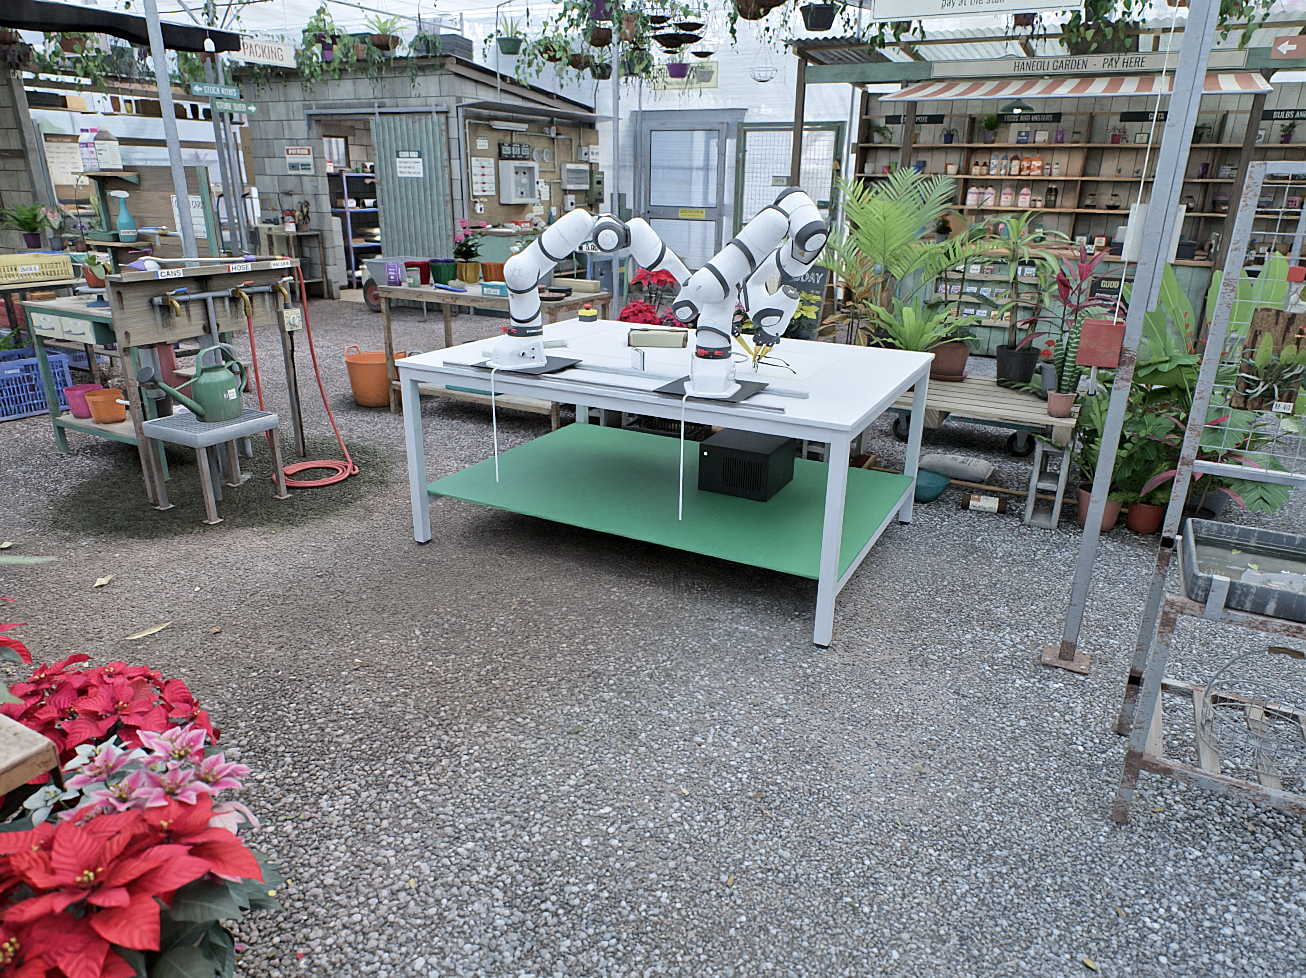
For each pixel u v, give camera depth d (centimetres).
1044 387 398.8
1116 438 248.5
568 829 200.3
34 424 507.2
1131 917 179.3
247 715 240.2
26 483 412.3
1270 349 186.0
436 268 514.6
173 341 553.8
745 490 343.5
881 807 209.7
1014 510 404.0
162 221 436.5
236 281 404.3
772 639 285.7
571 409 563.8
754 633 288.7
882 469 445.5
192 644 275.6
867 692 257.0
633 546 355.0
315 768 218.8
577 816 204.4
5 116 862.0
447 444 485.5
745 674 264.7
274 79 972.7
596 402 291.0
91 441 478.5
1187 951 171.6
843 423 252.8
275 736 231.4
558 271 992.4
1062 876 189.8
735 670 266.5
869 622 297.4
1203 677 267.6
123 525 365.9
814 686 259.5
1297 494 432.1
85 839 114.3
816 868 190.6
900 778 220.1
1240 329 400.9
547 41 827.4
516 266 290.8
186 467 438.0
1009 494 423.3
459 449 476.2
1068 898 183.9
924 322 418.0
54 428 451.6
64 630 282.0
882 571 337.5
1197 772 194.2
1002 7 531.1
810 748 230.8
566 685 257.5
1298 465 479.2
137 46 840.3
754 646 281.2
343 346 755.1
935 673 267.1
